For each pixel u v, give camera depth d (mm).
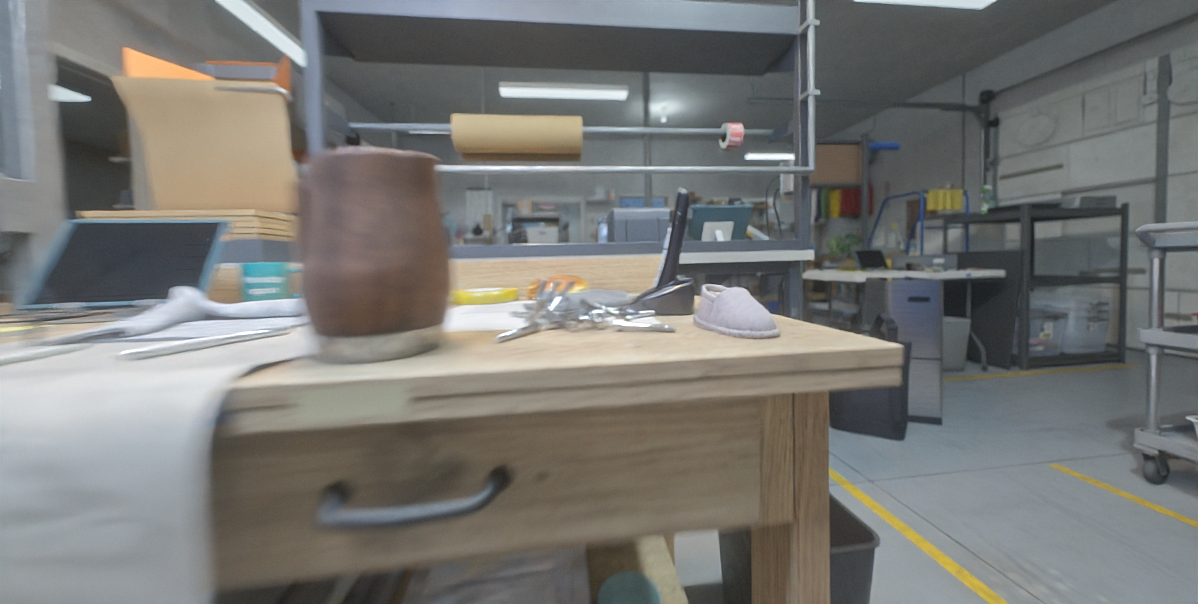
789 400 361
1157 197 3109
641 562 806
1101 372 2699
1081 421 1939
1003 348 2838
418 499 312
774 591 406
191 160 1049
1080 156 3560
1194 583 990
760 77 4571
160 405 252
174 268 706
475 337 418
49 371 305
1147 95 3134
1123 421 1927
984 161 4340
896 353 329
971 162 4546
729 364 310
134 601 239
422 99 4923
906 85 4895
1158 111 3091
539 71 4287
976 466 1558
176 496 241
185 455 243
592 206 6727
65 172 4294
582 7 1176
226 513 295
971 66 4441
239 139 1053
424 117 5517
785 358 316
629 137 6653
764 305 7008
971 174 4550
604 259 960
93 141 4411
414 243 327
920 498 1364
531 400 292
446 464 314
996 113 4230
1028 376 2655
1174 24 2973
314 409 272
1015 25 3657
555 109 5357
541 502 325
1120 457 1596
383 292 309
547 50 1317
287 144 1063
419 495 312
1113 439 1748
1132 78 3228
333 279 298
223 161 1055
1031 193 3937
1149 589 976
